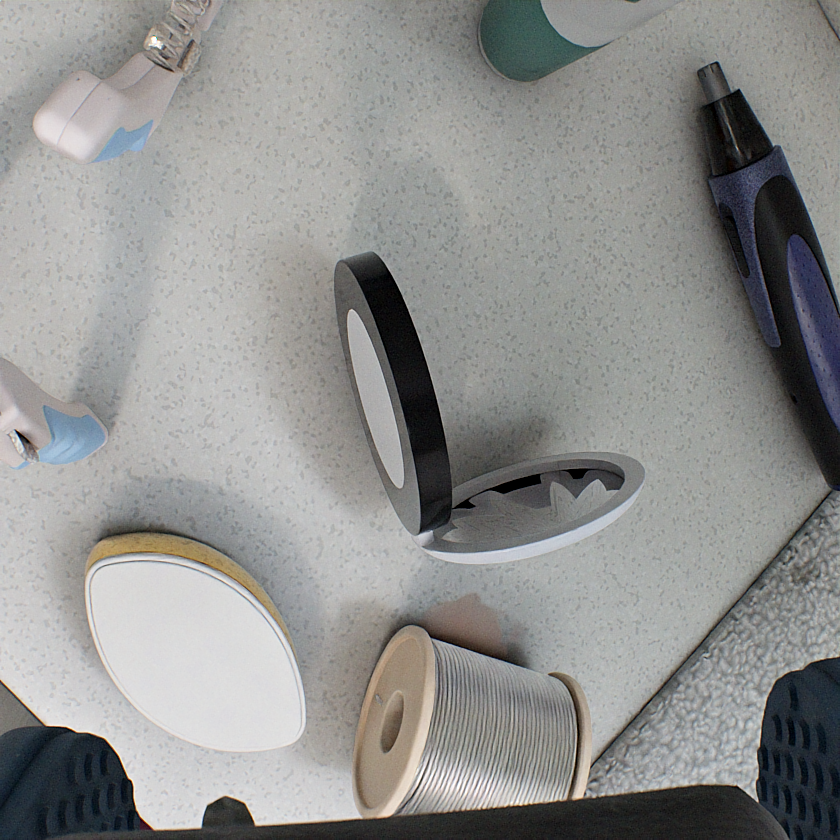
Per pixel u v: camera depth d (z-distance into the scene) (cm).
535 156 31.5
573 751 28.4
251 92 28.4
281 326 29.4
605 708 34.4
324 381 30.0
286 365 29.6
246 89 28.4
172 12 22.3
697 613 35.2
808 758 9.8
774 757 10.8
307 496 30.2
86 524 28.1
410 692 28.2
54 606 28.0
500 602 32.6
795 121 34.5
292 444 29.9
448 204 30.7
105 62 27.0
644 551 34.2
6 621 27.6
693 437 34.4
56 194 27.0
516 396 32.1
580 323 32.6
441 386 31.2
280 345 29.5
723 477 35.0
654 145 32.8
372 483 30.8
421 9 29.8
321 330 29.8
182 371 28.6
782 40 34.1
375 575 31.1
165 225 28.1
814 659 36.6
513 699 28.3
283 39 28.6
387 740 29.3
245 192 28.7
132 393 28.2
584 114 31.9
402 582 31.5
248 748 27.5
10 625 27.7
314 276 29.6
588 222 32.3
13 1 26.0
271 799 30.8
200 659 26.8
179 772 29.7
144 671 26.3
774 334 32.9
